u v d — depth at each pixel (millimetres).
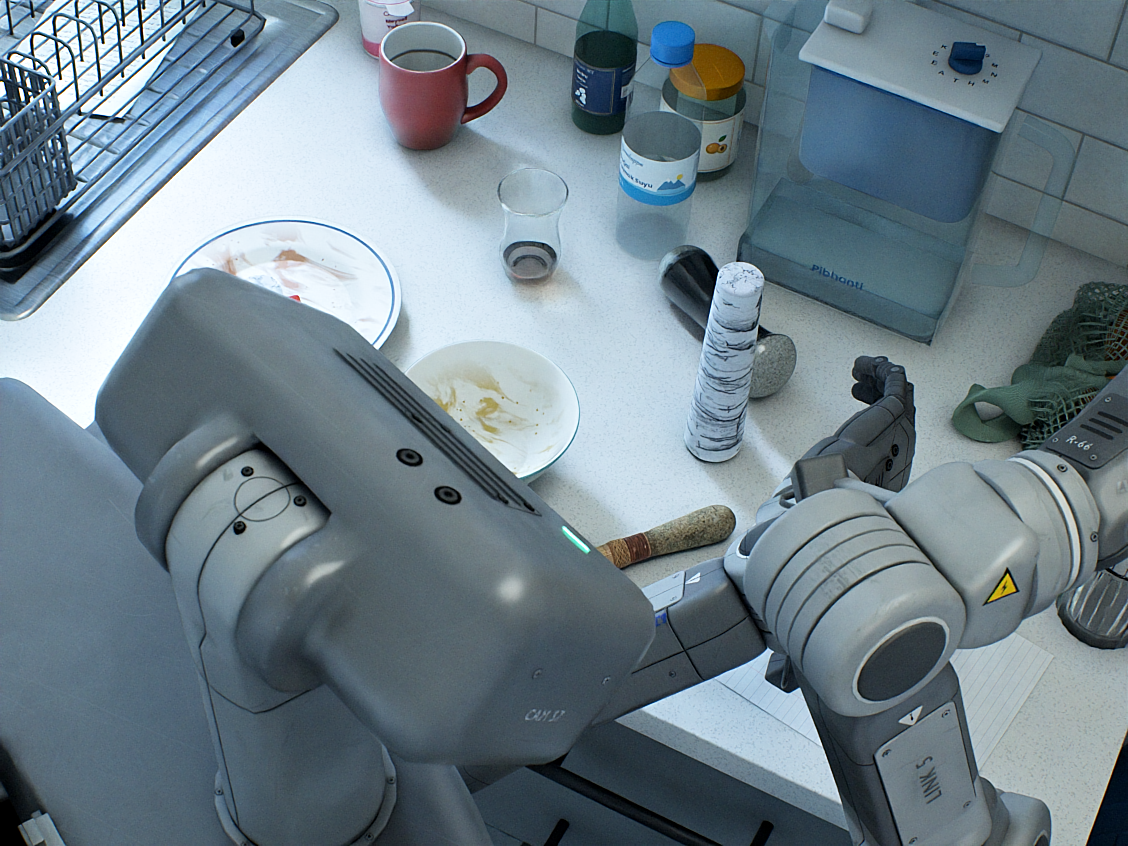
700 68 1444
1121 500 658
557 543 513
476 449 556
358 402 507
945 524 650
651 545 1220
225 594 491
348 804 593
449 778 639
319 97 1561
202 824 619
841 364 1369
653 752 1223
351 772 589
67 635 670
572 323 1385
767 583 645
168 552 509
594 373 1350
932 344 1388
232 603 490
